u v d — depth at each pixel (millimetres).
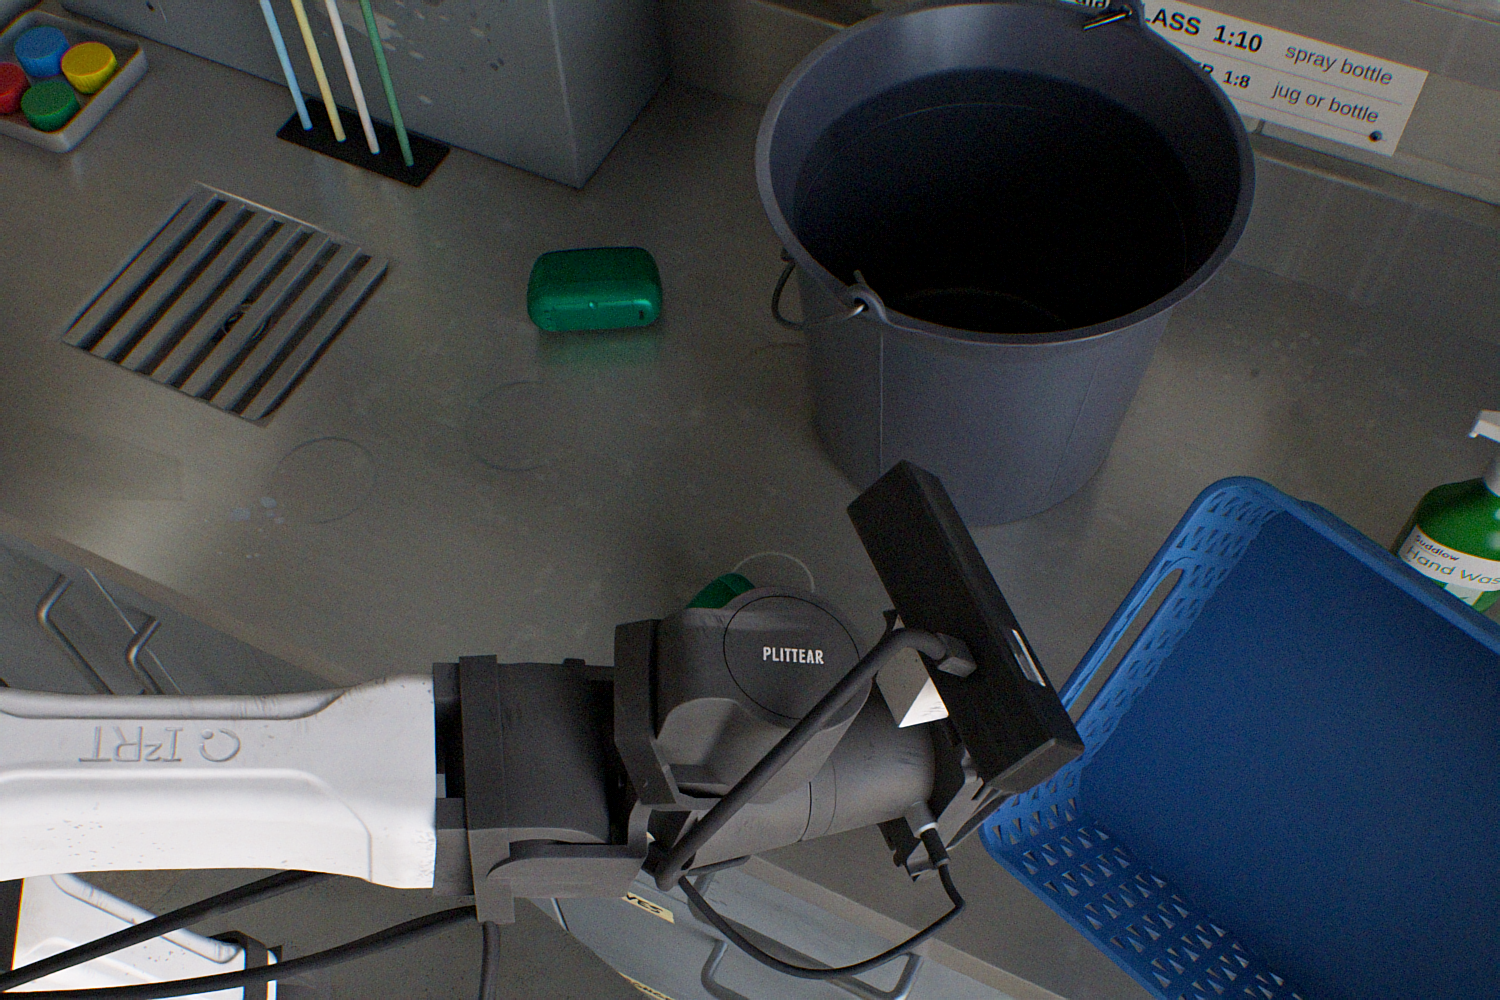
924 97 1002
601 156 1221
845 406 983
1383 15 554
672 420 1096
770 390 1107
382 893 902
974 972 914
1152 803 720
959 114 1019
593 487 1068
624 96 1217
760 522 1050
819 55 942
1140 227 1008
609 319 1120
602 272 1112
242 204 1217
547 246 1185
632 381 1115
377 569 1039
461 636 1011
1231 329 1124
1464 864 647
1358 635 659
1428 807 652
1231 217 869
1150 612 1005
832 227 1036
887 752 547
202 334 1150
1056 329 1124
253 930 892
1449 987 657
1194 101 928
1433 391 1091
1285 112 1052
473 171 1228
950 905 908
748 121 1248
